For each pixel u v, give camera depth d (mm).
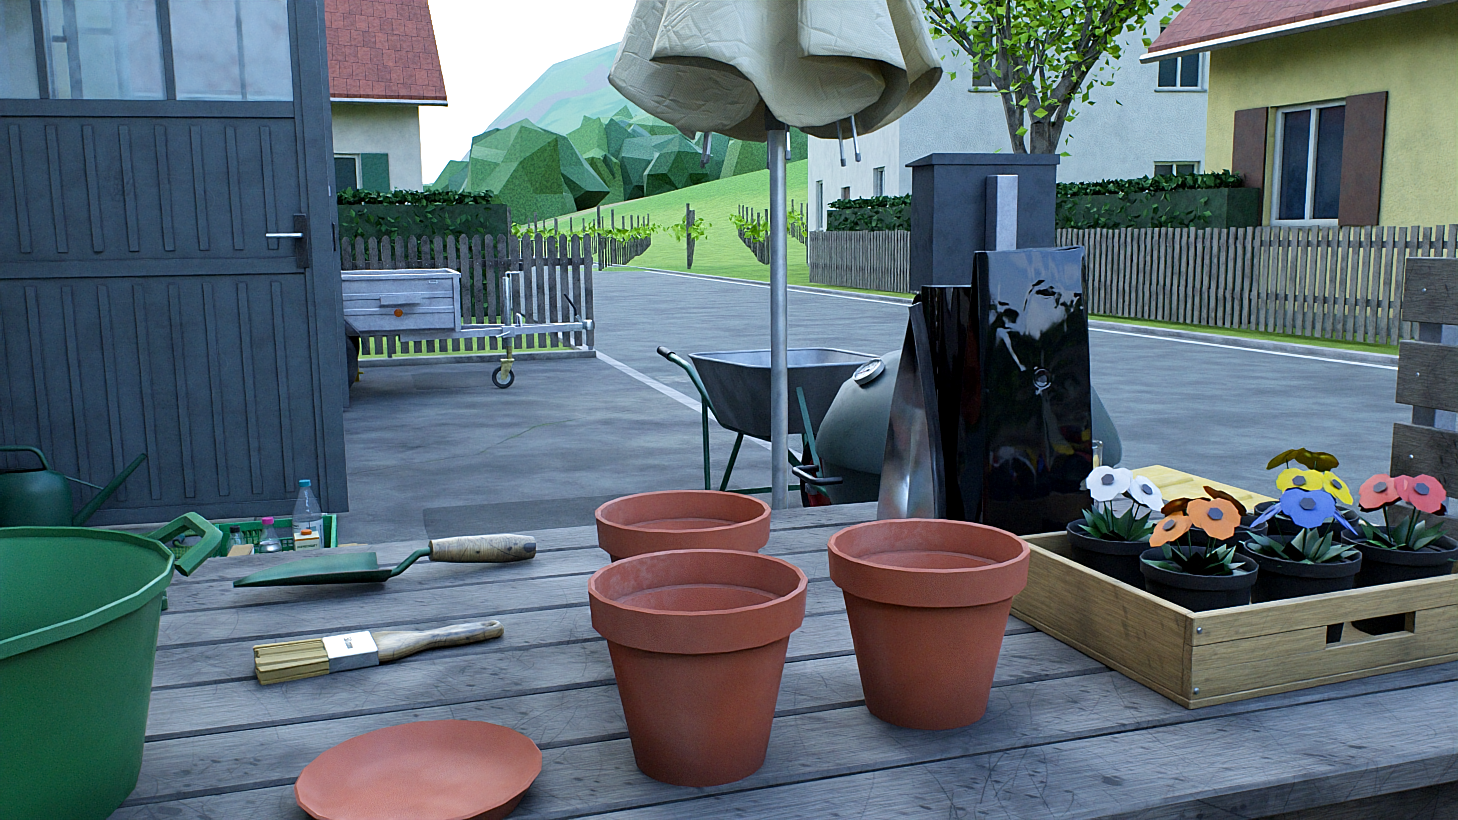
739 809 713
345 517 4584
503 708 869
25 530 853
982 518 1186
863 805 716
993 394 1181
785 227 2629
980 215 3078
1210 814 729
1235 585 888
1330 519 1060
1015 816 700
